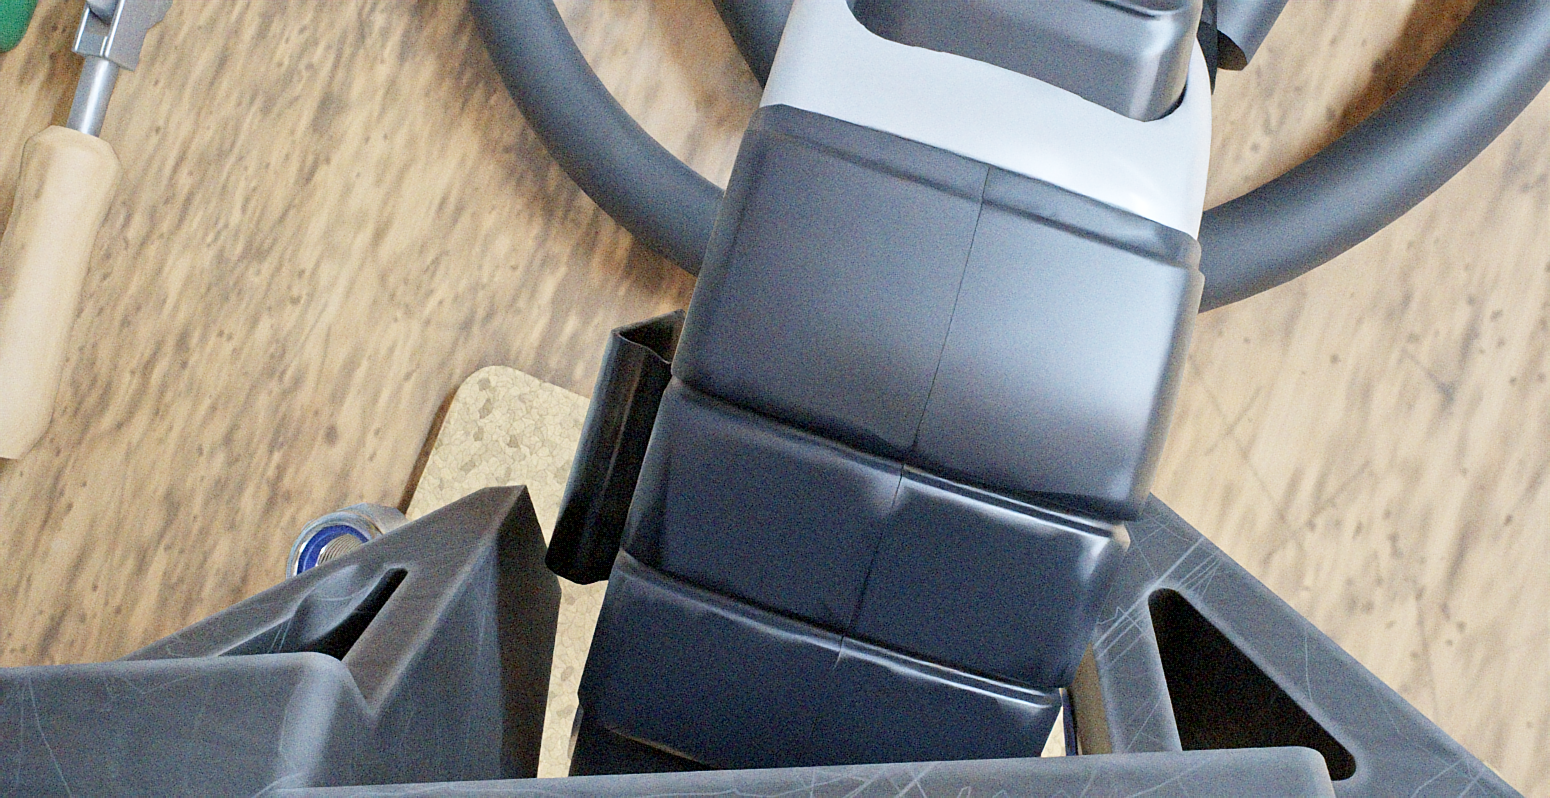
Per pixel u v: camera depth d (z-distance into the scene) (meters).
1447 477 0.299
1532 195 0.305
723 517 0.100
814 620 0.101
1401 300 0.308
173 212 0.397
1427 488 0.299
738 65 0.360
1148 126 0.105
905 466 0.099
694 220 0.331
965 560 0.099
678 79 0.363
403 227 0.376
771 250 0.097
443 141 0.378
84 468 0.388
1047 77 0.105
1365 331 0.309
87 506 0.386
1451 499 0.298
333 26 0.394
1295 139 0.320
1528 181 0.306
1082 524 0.100
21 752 0.080
